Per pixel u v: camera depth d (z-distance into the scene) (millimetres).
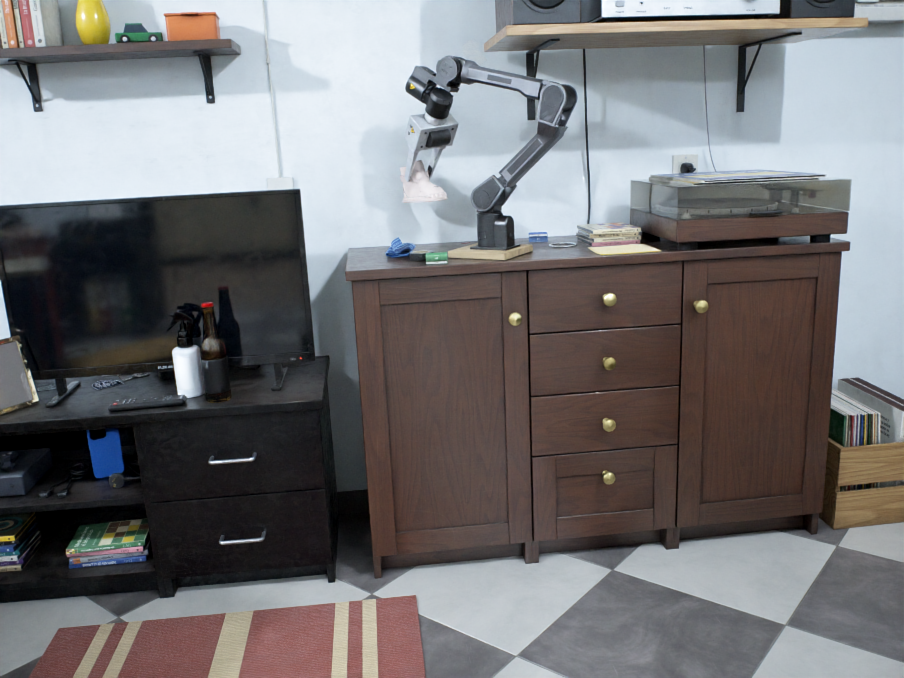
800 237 2060
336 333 2299
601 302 1938
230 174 2161
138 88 2083
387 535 2023
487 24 2142
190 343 1951
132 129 2106
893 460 2172
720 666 1669
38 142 2087
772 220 1903
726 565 2054
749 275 1964
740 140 2294
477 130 2206
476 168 2231
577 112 2224
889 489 2193
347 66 2128
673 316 1968
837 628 1773
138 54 1969
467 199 2249
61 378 1995
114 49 1909
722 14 1833
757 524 2209
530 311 1924
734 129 2285
